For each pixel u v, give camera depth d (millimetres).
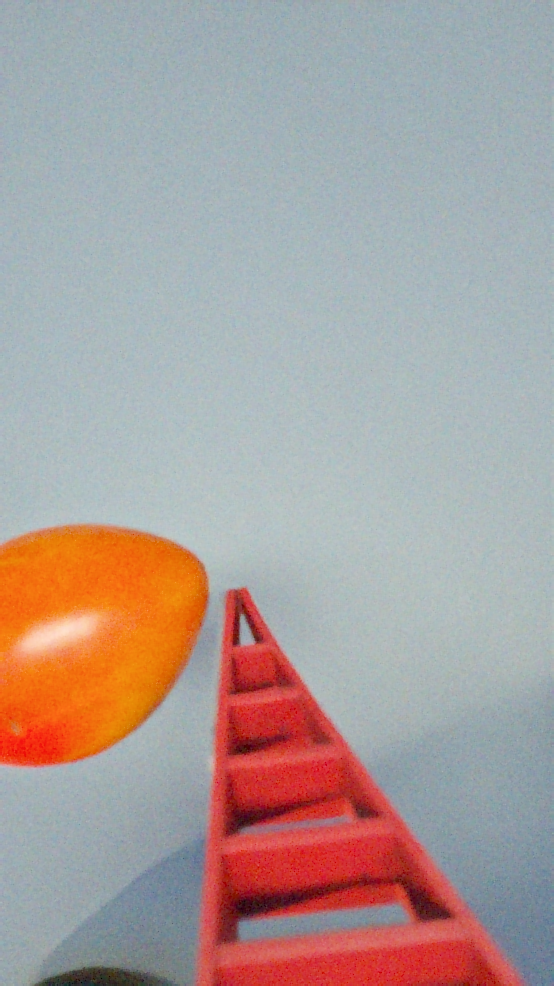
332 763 87
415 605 284
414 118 334
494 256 317
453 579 286
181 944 259
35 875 266
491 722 273
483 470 295
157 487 298
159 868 265
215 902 70
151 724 277
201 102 340
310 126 335
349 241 321
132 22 352
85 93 344
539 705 274
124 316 316
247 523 294
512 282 314
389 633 282
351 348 309
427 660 279
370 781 81
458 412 301
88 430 305
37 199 331
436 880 68
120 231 326
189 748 274
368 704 276
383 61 342
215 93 341
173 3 354
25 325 317
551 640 279
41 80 346
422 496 294
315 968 65
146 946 260
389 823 76
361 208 325
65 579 106
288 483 297
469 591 284
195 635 117
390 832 75
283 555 290
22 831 270
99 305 318
